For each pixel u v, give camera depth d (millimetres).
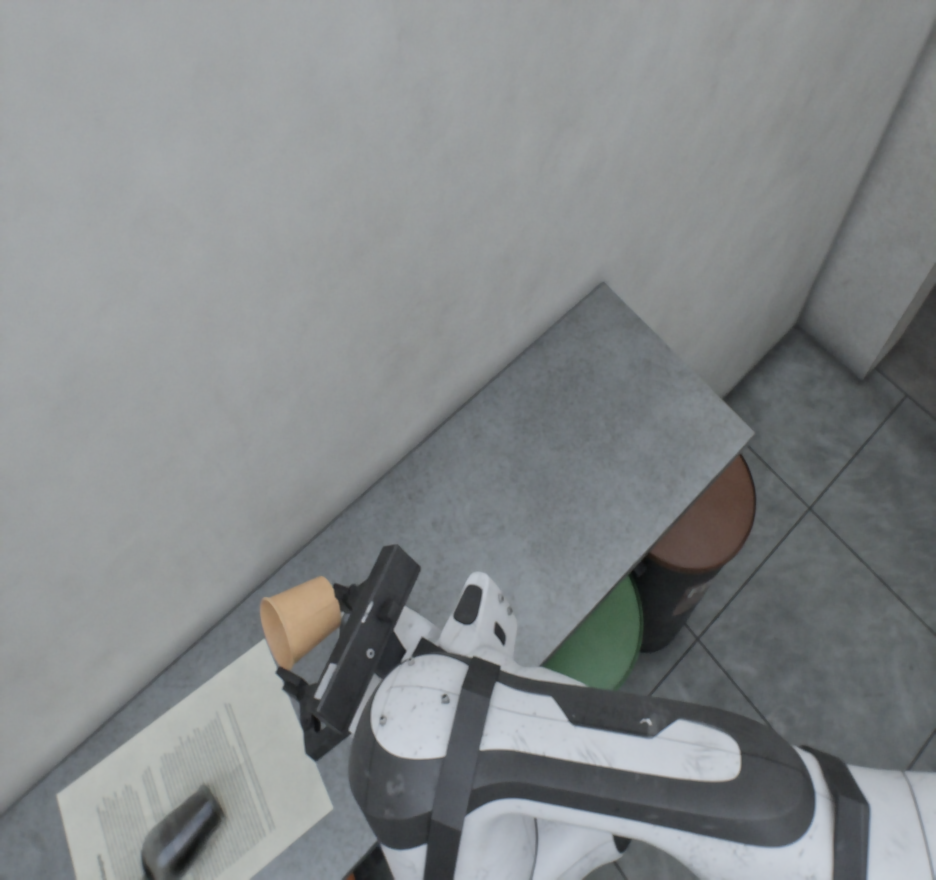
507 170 858
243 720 915
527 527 1015
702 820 345
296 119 615
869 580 2016
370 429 970
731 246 1549
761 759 358
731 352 2047
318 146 647
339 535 1023
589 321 1171
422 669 421
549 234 1006
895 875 336
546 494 1037
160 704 929
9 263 515
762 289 1902
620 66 898
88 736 916
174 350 663
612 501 1027
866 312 2169
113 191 539
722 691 1901
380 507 1040
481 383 1115
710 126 1161
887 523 2088
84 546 724
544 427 1086
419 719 394
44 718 834
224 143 580
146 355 645
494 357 1097
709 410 1086
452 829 371
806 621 1973
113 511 725
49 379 590
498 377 1130
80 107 490
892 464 2170
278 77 581
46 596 726
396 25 632
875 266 2071
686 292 1518
